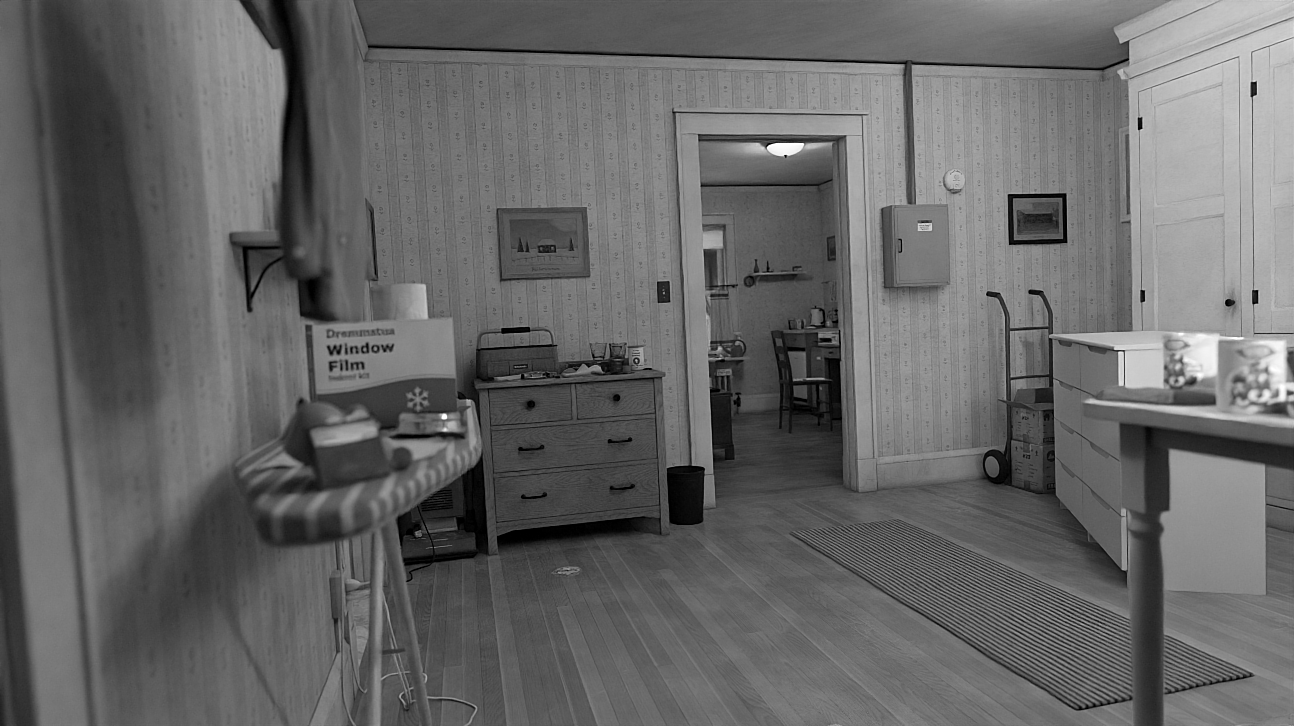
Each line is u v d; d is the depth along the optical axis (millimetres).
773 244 8429
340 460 923
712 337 8275
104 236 871
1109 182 4769
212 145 1289
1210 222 3630
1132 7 3767
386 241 3838
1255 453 1069
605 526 4009
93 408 820
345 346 1414
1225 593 2708
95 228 850
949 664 2275
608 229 4093
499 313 3980
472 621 2794
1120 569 2998
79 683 721
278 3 759
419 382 1491
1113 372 2827
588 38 3820
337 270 984
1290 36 3229
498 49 3910
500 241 3944
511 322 3996
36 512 668
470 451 1187
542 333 4035
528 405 3582
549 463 3645
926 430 4582
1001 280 4659
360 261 1060
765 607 2789
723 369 8119
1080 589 2812
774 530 3779
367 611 2934
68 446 721
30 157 693
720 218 8256
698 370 4221
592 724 2035
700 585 3053
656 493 3772
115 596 843
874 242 4454
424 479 990
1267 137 3345
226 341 1299
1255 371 1049
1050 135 4697
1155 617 1253
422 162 3862
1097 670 2180
